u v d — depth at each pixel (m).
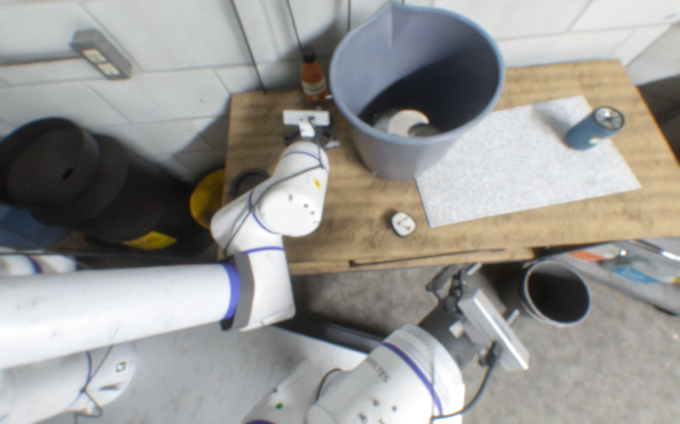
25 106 0.854
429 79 0.623
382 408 0.266
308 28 0.672
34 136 0.875
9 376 0.486
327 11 0.636
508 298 1.247
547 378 1.208
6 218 0.913
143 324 0.305
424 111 0.697
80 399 0.617
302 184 0.414
